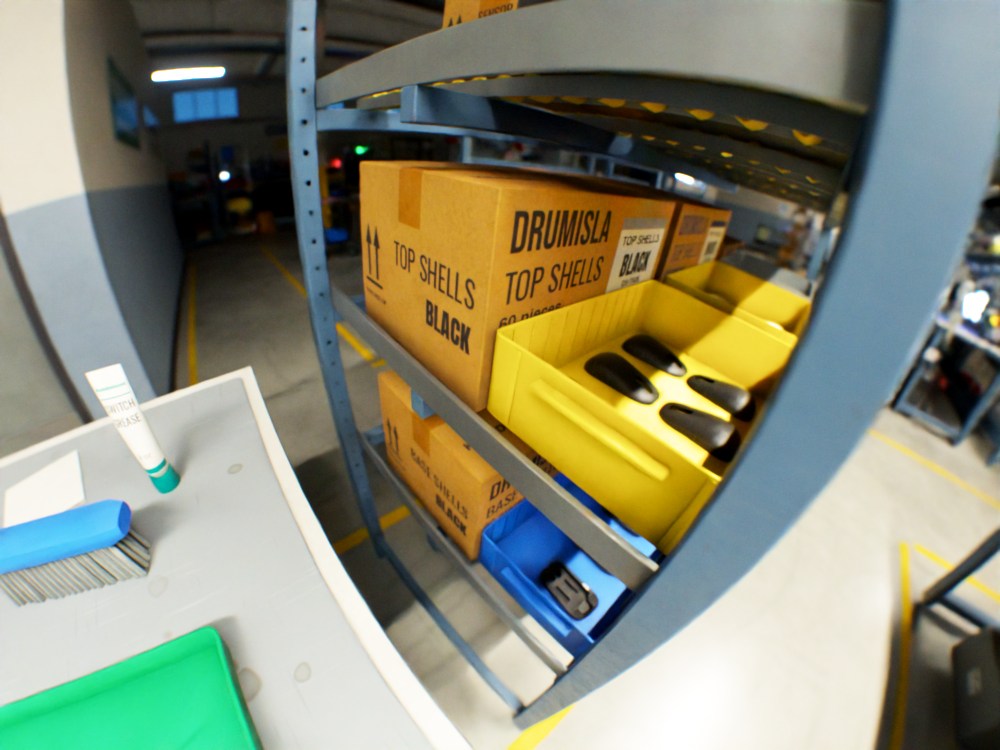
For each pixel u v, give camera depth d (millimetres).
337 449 1510
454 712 704
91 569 170
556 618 446
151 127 2306
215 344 2221
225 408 407
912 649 648
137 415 243
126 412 234
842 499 1325
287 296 3069
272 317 2656
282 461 348
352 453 826
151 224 2043
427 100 284
